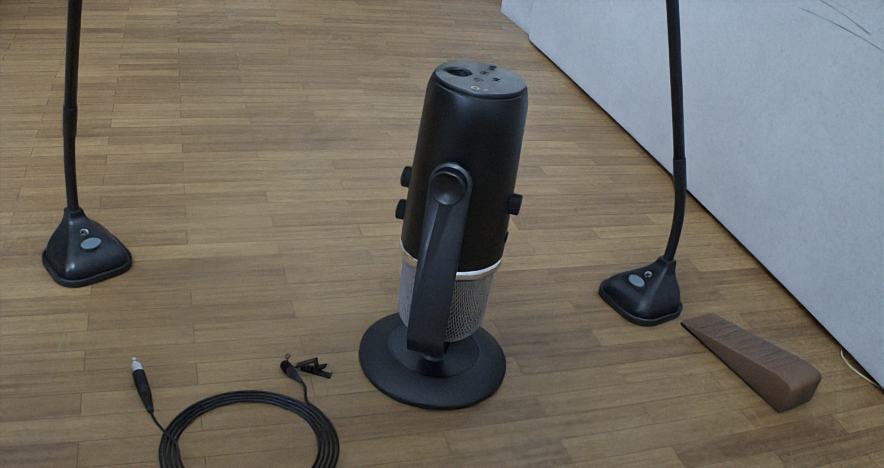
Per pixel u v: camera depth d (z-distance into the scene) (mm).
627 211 870
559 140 1012
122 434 498
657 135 980
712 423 589
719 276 779
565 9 1214
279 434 521
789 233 755
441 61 1210
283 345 599
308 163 860
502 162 494
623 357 646
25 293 602
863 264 662
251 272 673
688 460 552
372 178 850
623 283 705
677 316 703
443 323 539
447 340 572
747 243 818
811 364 671
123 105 924
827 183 703
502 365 605
